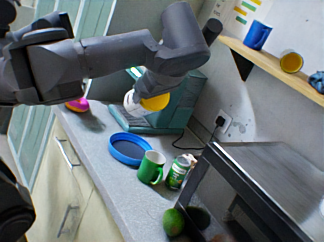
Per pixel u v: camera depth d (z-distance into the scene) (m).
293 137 1.325
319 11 1.273
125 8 1.485
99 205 1.228
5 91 0.683
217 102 1.626
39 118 2.088
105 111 1.571
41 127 2.057
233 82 1.557
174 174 1.215
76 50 0.602
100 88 1.646
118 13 1.481
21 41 0.607
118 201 1.093
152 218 1.085
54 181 1.544
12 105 0.898
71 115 1.431
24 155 2.260
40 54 0.605
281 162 1.088
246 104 1.497
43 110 2.043
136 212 1.081
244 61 1.445
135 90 0.835
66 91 0.614
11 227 1.298
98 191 1.238
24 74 0.637
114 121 1.522
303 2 1.321
